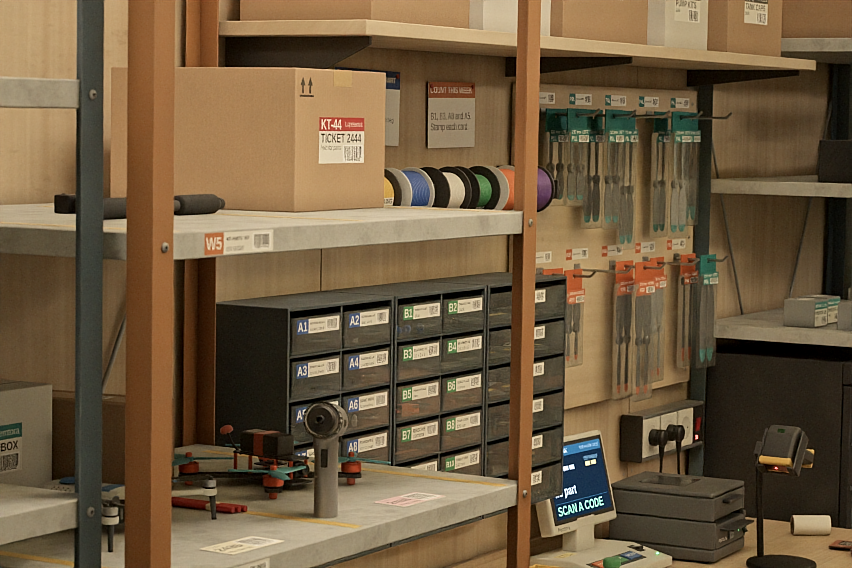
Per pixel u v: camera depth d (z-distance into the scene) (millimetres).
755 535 4647
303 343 3441
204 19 3265
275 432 2960
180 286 3287
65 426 2890
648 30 4114
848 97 5640
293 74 2813
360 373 3566
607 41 3833
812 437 4843
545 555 4226
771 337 4836
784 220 5420
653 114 4666
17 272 2968
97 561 2286
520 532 3003
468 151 4025
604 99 4456
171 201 2282
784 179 5032
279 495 2874
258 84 2840
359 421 3558
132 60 2258
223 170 2874
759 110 5239
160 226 2268
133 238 2271
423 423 3700
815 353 4974
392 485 2967
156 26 2244
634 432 4633
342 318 3578
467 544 4103
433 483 2989
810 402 4841
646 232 4667
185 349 3282
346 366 3579
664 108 4713
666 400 4859
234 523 2670
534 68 2965
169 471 2304
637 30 3984
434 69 3903
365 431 3567
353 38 3223
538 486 4116
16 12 2938
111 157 2961
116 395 2947
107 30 3106
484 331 3800
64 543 2528
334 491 2718
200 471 3057
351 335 3571
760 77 4758
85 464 2261
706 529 4325
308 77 2839
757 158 5245
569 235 4353
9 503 2230
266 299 3422
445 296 3836
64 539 2552
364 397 3465
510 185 3859
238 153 2861
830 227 5664
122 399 2905
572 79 4375
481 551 4152
